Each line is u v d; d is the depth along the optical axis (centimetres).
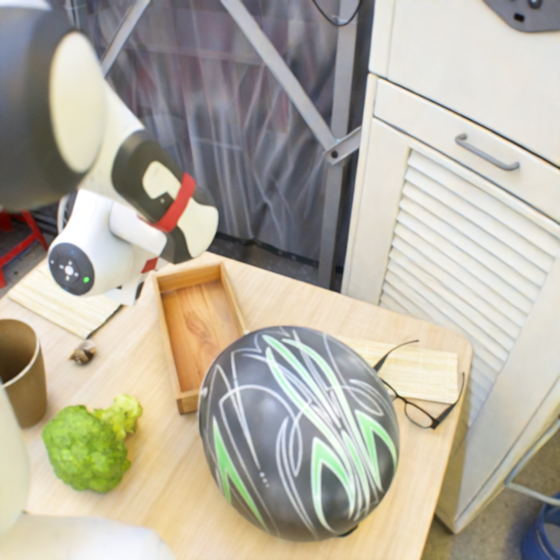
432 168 91.7
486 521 139.4
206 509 70.3
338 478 52.9
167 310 98.5
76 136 21.7
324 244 171.5
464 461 115.3
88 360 89.5
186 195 51.6
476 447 109.6
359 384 57.7
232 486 56.7
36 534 30.7
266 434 53.7
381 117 96.0
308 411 54.0
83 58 21.5
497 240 85.6
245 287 105.1
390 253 111.4
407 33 81.6
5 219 237.1
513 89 69.5
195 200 55.2
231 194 267.1
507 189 78.3
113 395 84.7
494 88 72.3
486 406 102.0
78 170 23.2
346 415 54.7
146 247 60.0
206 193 59.1
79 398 83.9
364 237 116.0
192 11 248.7
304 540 58.8
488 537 135.5
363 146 103.9
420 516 69.4
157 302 94.2
